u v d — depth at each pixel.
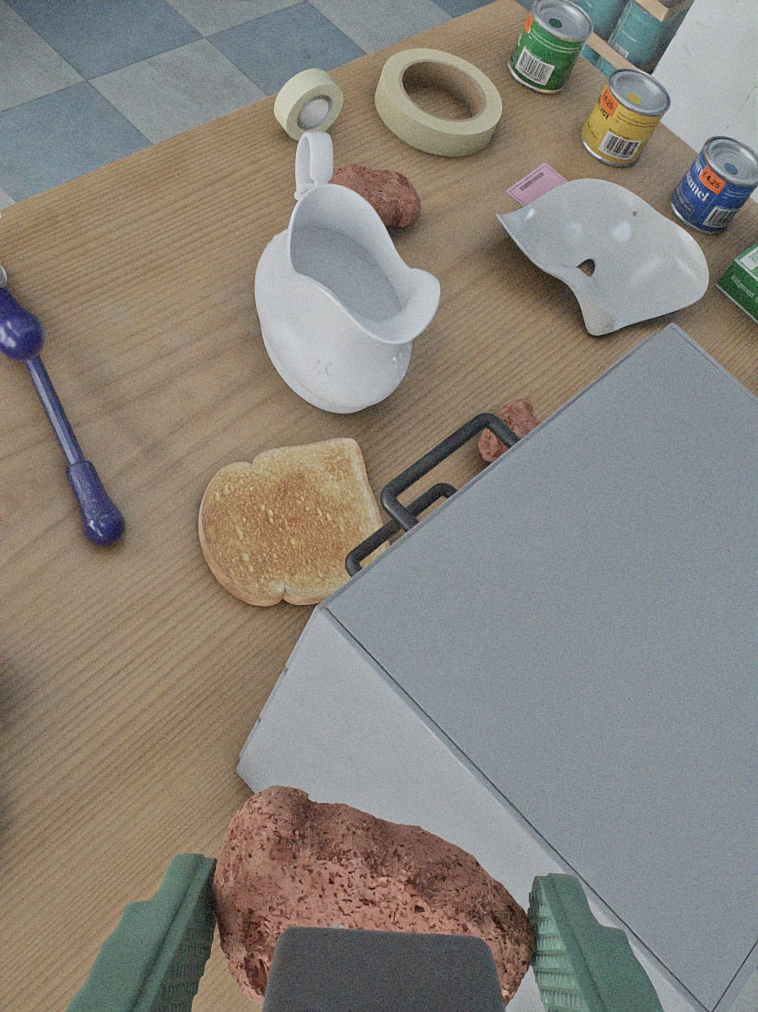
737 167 0.890
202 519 0.622
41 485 0.618
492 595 0.404
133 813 0.537
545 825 0.362
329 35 2.202
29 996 0.482
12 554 0.591
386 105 0.865
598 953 0.211
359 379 0.667
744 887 0.370
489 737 0.373
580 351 0.800
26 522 0.603
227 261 0.749
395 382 0.684
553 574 0.417
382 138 0.866
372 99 0.889
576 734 0.383
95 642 0.578
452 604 0.397
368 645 0.379
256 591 0.608
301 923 0.231
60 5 2.020
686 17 1.981
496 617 0.400
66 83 1.912
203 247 0.750
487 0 2.438
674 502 0.455
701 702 0.405
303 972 0.133
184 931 0.214
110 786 0.540
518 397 0.758
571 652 0.401
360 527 0.651
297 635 0.614
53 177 1.785
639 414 0.476
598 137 0.919
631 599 0.421
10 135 1.808
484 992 0.130
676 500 0.455
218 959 0.512
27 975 0.486
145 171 0.773
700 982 0.348
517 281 0.821
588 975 0.203
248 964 0.236
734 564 0.446
